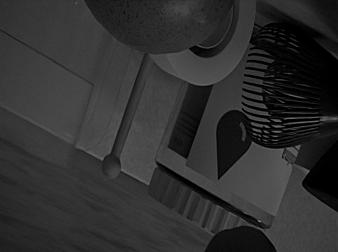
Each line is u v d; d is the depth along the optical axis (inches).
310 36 17.84
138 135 24.01
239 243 7.42
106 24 10.95
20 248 23.27
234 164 19.65
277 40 17.06
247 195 19.78
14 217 23.04
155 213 25.24
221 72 14.59
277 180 20.27
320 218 27.87
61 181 23.57
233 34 14.58
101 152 23.52
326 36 17.00
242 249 7.38
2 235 22.95
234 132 19.67
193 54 14.15
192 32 10.59
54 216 23.63
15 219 23.06
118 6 10.47
